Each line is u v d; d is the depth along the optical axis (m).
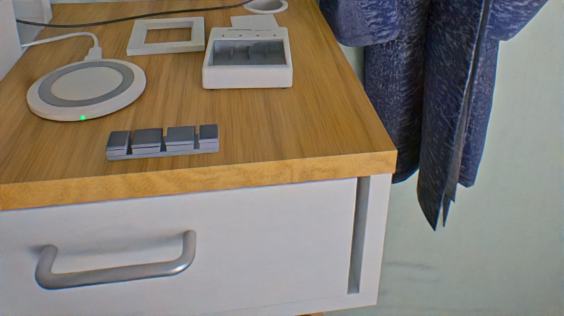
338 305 0.426
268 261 0.390
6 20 0.464
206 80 0.436
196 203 0.358
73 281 0.325
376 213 0.393
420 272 0.938
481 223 0.916
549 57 0.799
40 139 0.369
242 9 0.632
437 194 0.636
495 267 0.968
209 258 0.379
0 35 0.450
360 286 0.421
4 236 0.341
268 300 0.407
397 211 0.870
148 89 0.441
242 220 0.371
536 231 0.949
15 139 0.369
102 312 0.382
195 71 0.474
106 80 0.435
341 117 0.407
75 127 0.385
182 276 0.381
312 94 0.440
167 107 0.414
